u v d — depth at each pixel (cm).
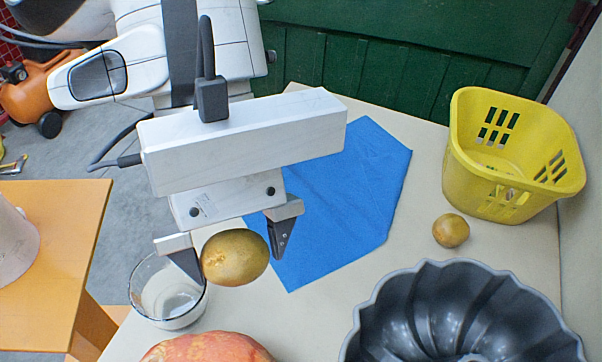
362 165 63.6
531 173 62.2
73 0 20.9
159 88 20.5
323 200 58.1
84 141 186.1
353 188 60.5
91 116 198.6
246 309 46.9
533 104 58.9
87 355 90.8
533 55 77.4
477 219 57.9
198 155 15.4
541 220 58.3
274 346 44.1
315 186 60.2
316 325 46.0
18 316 53.9
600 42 61.0
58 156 178.5
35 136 186.7
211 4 19.8
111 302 133.6
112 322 97.4
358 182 61.3
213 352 34.4
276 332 45.2
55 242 63.0
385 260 52.5
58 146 182.9
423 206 59.0
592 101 58.9
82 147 183.3
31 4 21.0
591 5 65.6
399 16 78.2
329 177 61.7
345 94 97.9
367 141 67.6
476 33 77.1
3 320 53.2
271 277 49.9
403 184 61.7
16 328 52.6
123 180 171.3
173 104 21.2
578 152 51.7
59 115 184.7
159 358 34.3
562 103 71.8
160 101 22.4
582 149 58.2
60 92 18.6
